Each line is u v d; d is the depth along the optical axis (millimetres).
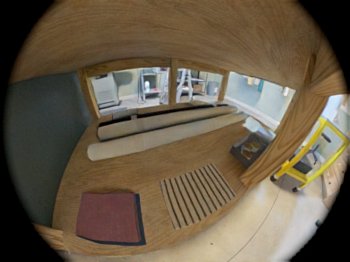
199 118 686
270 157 185
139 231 143
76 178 230
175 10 90
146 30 171
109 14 63
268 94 1451
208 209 217
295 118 108
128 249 89
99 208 162
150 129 552
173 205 234
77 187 200
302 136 91
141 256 141
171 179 321
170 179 321
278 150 160
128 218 165
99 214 144
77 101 495
